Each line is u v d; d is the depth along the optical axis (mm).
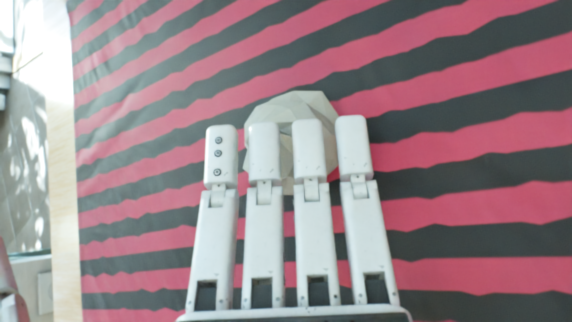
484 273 191
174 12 343
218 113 305
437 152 207
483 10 196
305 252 143
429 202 208
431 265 206
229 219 155
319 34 253
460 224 199
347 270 235
